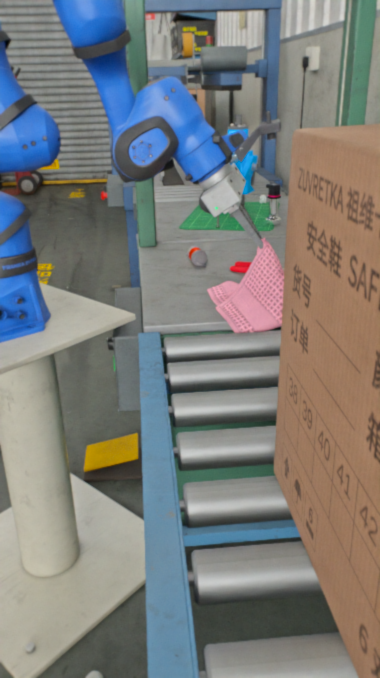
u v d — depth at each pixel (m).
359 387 0.388
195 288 1.274
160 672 0.455
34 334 1.053
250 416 0.833
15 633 1.181
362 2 1.408
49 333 1.055
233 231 1.751
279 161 3.081
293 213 0.517
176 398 0.832
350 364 0.402
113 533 1.431
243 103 3.981
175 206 2.133
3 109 0.932
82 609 1.228
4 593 1.274
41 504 1.229
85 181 6.614
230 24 4.380
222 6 2.690
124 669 1.115
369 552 0.393
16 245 1.024
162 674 0.453
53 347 1.001
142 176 1.002
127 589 1.273
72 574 1.316
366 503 0.392
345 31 1.496
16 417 1.138
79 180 6.604
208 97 5.767
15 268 1.031
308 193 0.469
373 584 0.391
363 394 0.382
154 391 0.867
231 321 1.090
